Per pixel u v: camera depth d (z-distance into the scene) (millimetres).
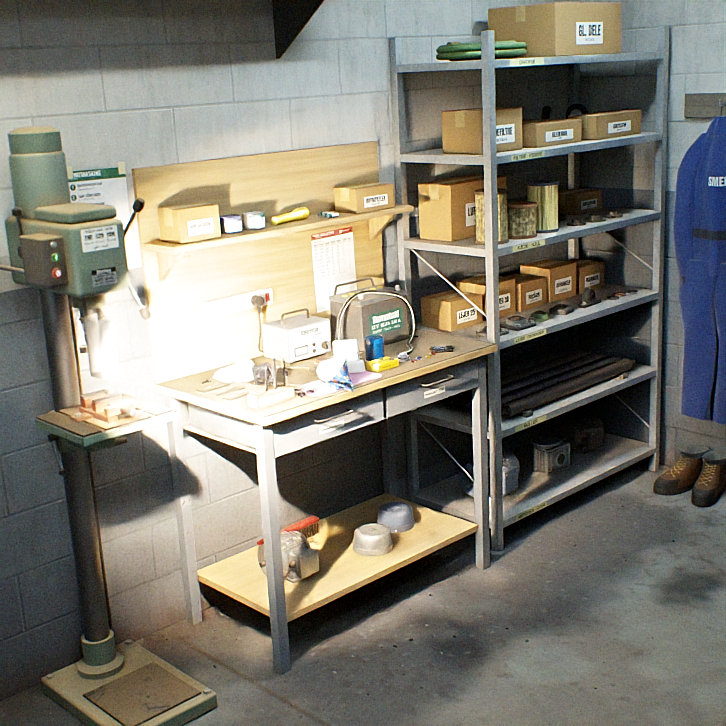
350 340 3675
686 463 4872
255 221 3724
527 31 4317
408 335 4118
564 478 4779
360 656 3652
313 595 3693
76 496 3358
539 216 4362
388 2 4165
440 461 4813
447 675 3512
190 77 3612
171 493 3830
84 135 3382
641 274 5054
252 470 4071
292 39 3755
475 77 4570
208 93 3670
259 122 3836
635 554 4292
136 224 3560
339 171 4105
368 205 4027
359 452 4450
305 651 3700
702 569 4140
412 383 3773
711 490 4703
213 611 4008
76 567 3436
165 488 3809
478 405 4052
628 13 4807
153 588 3843
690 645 3616
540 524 4612
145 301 3630
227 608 4025
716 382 4808
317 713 3341
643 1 4742
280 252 3970
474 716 3285
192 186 3662
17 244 3137
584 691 3385
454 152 4172
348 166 4132
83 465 3348
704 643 3624
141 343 3646
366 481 4506
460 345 3991
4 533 3411
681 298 4834
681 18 4632
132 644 3694
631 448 5100
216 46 3662
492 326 4130
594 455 5034
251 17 3741
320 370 3618
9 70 3184
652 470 5135
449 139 4177
